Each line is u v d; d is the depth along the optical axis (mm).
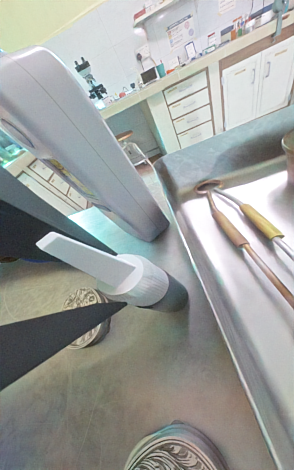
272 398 58
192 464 52
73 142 67
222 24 1522
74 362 96
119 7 1360
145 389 76
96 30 1439
